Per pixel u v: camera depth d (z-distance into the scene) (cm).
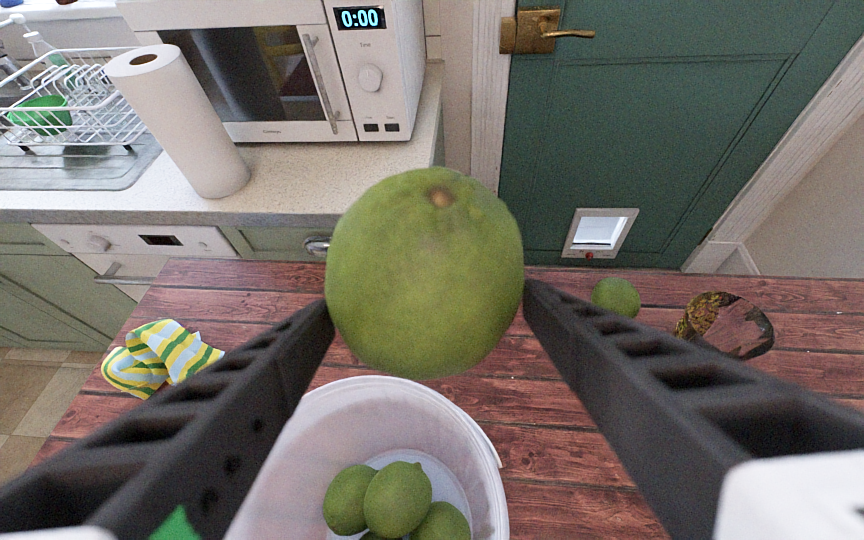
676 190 131.8
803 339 50.5
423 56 90.3
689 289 56.3
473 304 8.6
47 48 105.5
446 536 33.9
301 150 79.3
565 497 41.2
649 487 5.2
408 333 8.7
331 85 68.1
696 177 126.7
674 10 88.3
